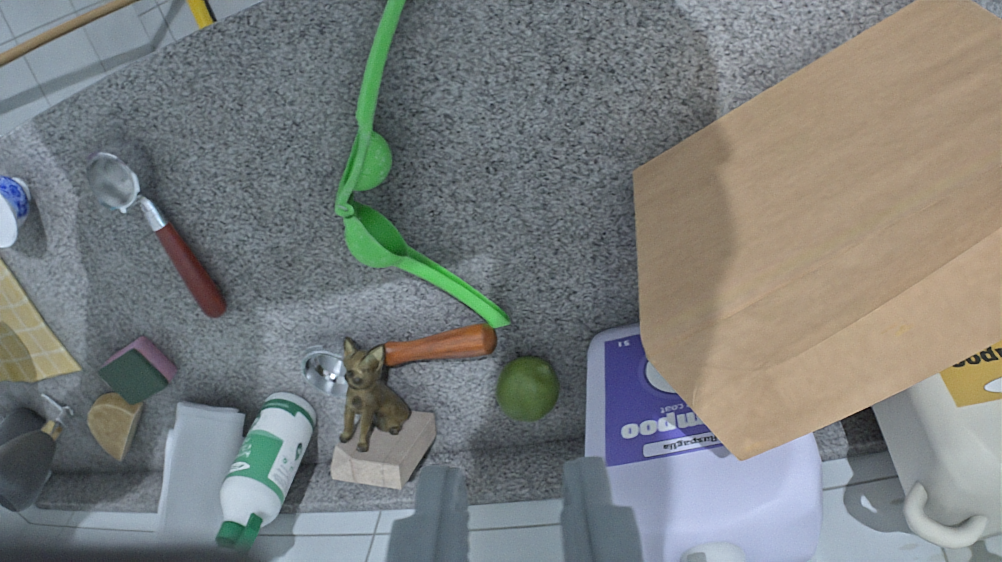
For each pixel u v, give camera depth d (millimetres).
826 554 524
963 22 348
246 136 548
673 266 388
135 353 701
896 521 520
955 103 308
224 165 569
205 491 717
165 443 857
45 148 581
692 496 434
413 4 462
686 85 471
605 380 557
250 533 582
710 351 347
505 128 514
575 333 631
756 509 410
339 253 611
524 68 482
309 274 632
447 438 751
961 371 424
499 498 694
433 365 682
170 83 524
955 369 427
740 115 462
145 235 632
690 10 436
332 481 782
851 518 543
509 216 563
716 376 360
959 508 394
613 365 569
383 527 728
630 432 498
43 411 873
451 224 576
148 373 717
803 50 438
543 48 470
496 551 655
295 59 500
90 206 619
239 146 555
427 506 148
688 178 450
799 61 443
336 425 766
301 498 773
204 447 731
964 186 265
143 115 546
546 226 564
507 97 498
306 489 784
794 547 433
